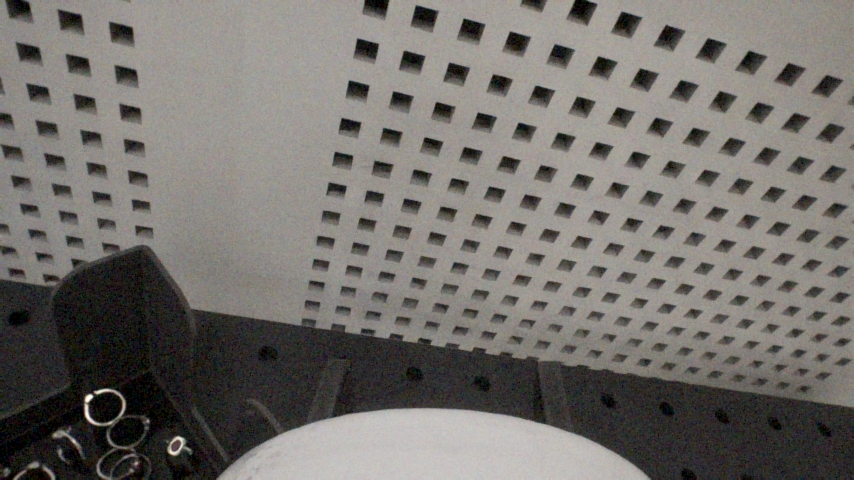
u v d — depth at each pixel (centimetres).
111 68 30.0
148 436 30.7
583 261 40.5
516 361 41.8
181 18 28.0
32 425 29.3
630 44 28.8
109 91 31.0
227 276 42.1
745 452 41.6
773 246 39.2
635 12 27.6
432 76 30.2
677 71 29.8
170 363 30.4
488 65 29.7
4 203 37.0
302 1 27.4
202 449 31.0
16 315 34.2
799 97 30.8
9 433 28.5
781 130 32.4
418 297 43.6
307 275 41.9
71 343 27.7
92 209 37.3
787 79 30.8
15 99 31.4
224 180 35.5
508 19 27.9
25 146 33.7
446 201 36.5
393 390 37.3
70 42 28.9
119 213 37.6
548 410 9.2
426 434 6.9
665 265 41.0
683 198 36.2
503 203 36.6
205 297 43.9
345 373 10.4
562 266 41.6
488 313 45.0
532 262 41.0
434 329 46.9
